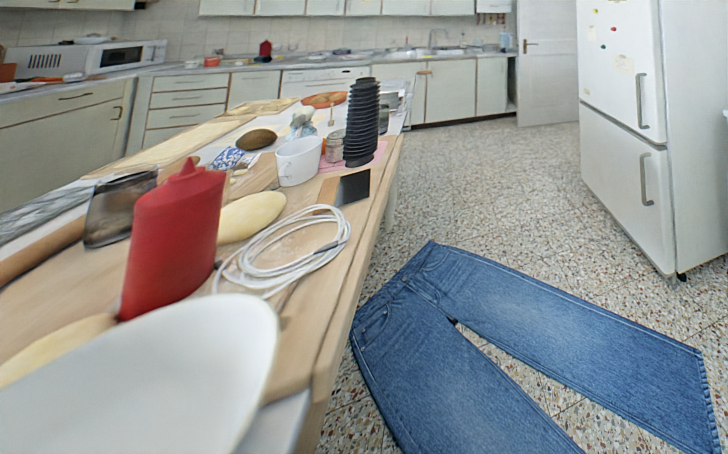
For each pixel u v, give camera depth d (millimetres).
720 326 832
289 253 414
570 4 2591
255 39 2374
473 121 2446
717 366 737
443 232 1197
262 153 717
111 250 419
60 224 490
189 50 2219
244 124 941
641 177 982
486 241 1148
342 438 612
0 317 326
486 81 2455
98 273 382
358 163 646
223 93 1828
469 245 1128
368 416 646
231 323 275
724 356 759
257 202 472
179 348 265
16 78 1514
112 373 245
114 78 1568
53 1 1483
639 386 694
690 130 1036
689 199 994
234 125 924
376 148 688
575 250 1103
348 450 596
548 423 631
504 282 966
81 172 1448
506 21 3200
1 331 311
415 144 2021
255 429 246
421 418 640
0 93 1234
